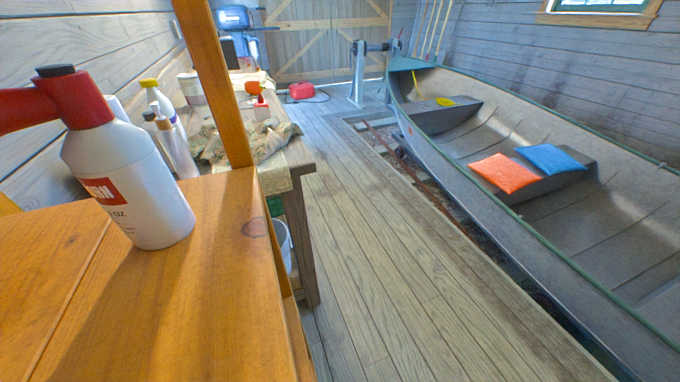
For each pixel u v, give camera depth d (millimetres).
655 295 1200
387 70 2689
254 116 1022
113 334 201
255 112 944
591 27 2396
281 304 221
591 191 1991
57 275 247
